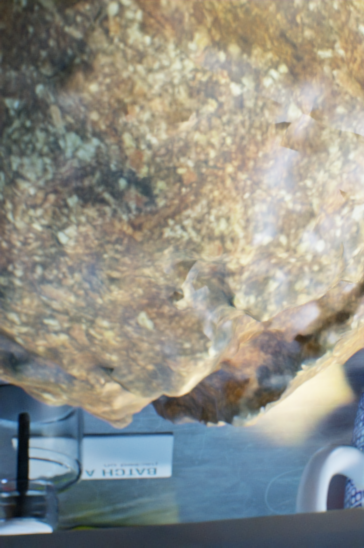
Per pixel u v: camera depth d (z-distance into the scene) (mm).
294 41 208
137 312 221
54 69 196
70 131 201
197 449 506
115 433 481
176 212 209
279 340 248
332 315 246
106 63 195
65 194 207
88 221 208
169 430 484
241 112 203
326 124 212
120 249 211
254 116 205
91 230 209
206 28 198
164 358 227
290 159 210
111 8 193
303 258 219
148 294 219
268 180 210
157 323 222
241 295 218
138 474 519
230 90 202
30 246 216
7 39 200
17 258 219
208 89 200
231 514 591
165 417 294
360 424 453
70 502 551
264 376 258
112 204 206
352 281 231
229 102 202
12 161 206
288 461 532
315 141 212
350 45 214
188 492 555
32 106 201
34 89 200
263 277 218
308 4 210
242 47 201
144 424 476
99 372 240
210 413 275
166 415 292
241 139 204
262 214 212
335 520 132
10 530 390
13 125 204
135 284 217
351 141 214
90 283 218
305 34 210
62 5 193
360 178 218
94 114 198
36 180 206
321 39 211
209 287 220
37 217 211
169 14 195
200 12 198
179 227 209
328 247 220
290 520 132
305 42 209
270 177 210
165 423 477
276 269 219
